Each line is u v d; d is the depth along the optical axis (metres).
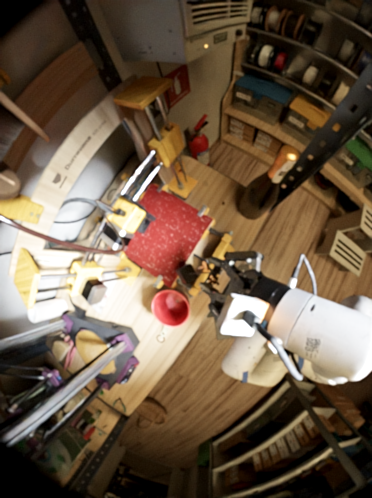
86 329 0.427
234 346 0.397
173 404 1.081
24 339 0.210
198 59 0.476
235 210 0.545
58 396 0.114
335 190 1.251
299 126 0.869
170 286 0.419
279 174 0.280
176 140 0.292
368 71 0.062
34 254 0.164
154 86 0.158
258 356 0.363
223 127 1.171
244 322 0.134
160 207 0.445
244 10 0.154
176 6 0.084
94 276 0.276
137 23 0.123
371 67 0.054
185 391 1.108
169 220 0.440
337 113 0.153
